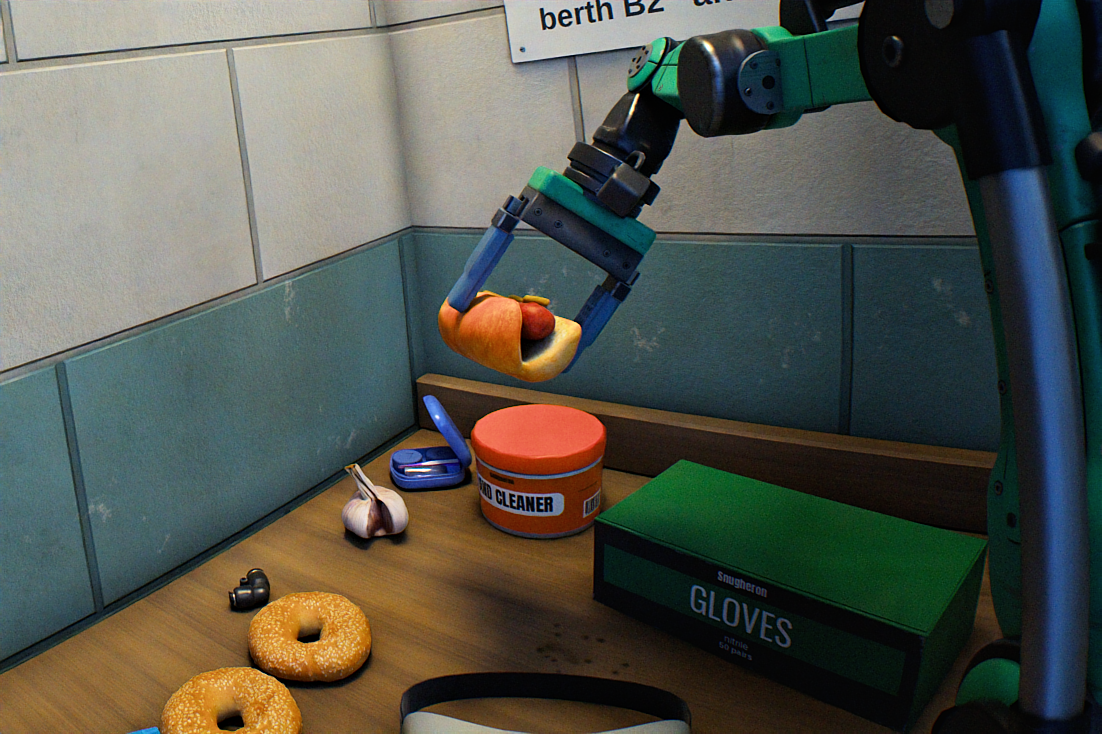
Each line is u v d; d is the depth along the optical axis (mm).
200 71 720
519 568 595
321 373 800
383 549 664
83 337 639
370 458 844
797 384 590
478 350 467
